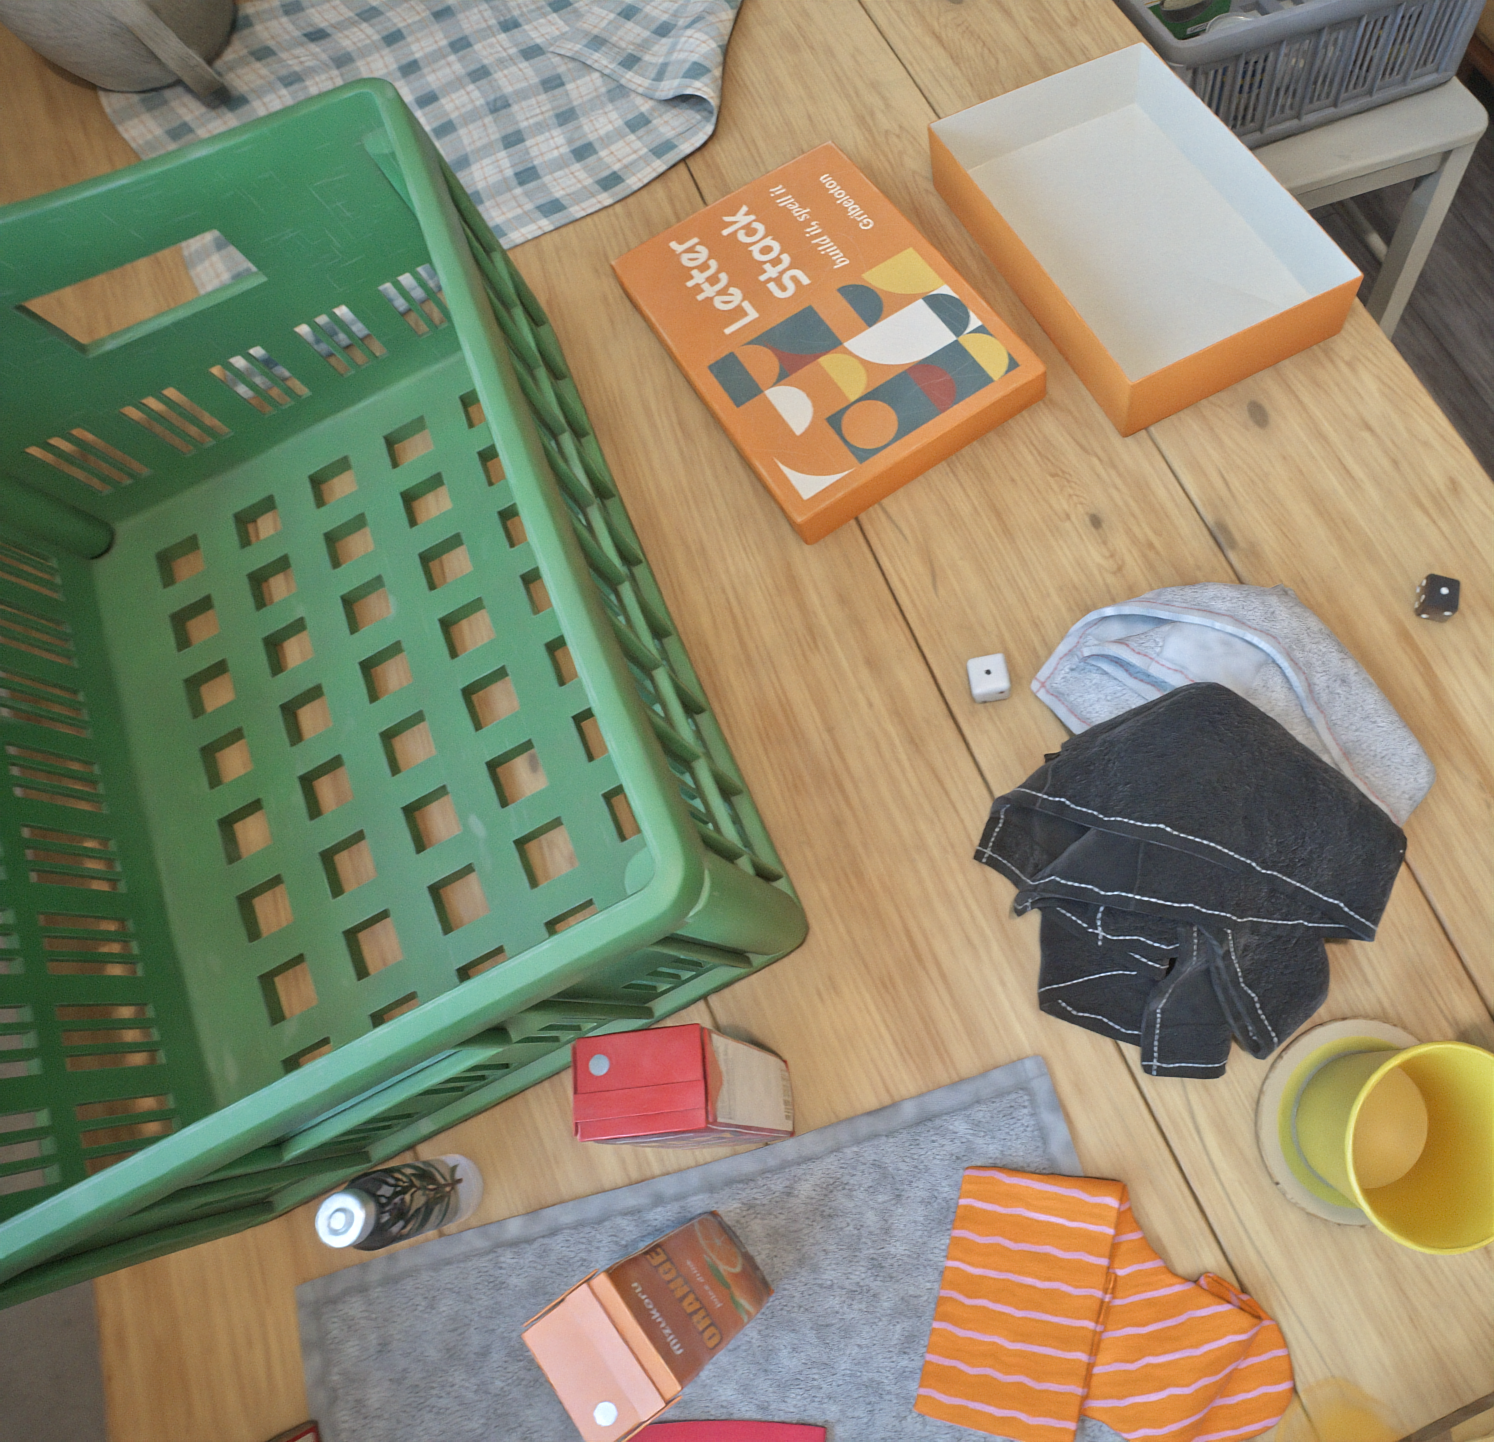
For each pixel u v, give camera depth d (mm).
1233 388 526
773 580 494
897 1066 425
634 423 523
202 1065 408
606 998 365
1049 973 423
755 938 369
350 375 497
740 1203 404
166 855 441
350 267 445
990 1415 370
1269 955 408
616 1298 287
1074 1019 427
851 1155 410
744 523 504
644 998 398
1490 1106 346
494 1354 384
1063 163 573
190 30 593
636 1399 277
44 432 434
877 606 489
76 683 441
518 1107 419
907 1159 410
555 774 452
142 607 481
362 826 445
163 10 578
